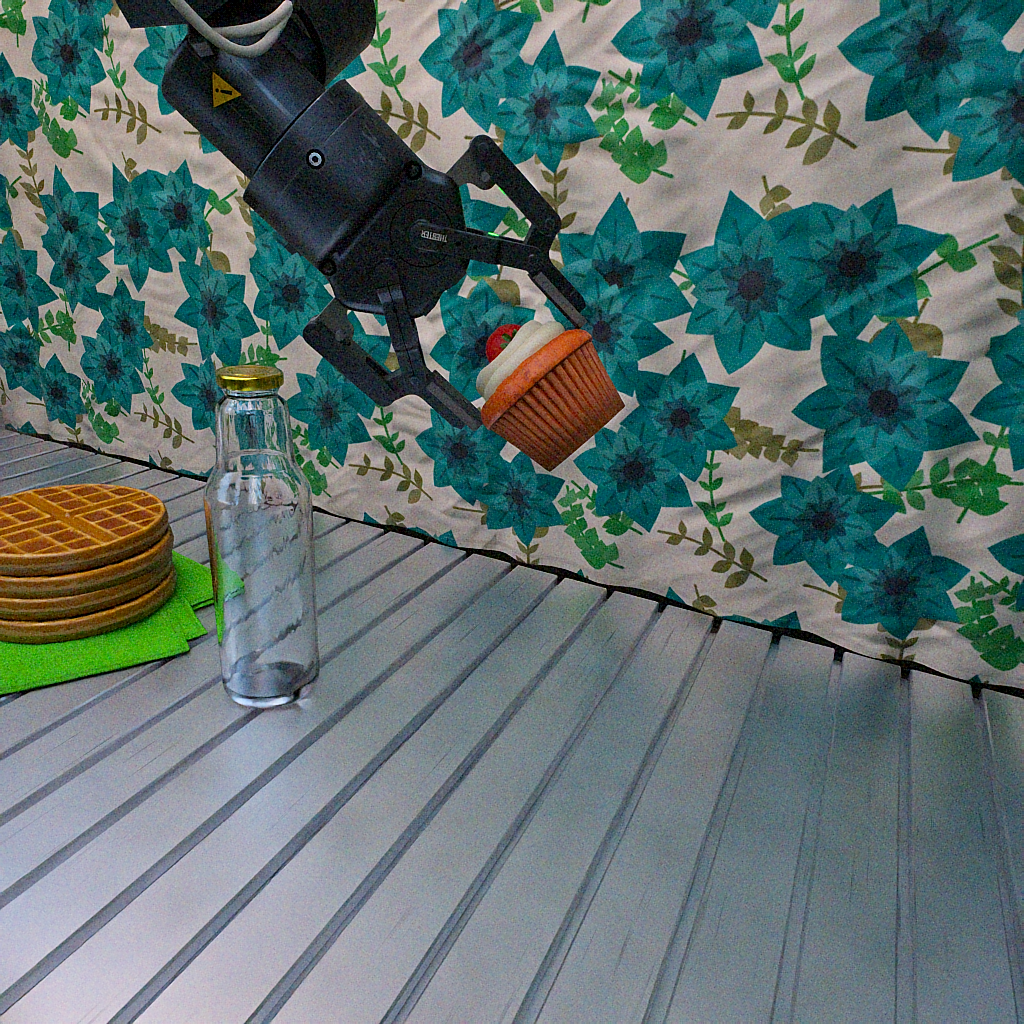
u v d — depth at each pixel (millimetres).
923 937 441
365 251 381
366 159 345
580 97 692
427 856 476
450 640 711
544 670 686
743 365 698
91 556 648
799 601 755
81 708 595
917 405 644
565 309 402
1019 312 598
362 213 350
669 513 785
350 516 965
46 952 403
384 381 411
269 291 907
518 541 870
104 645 657
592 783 544
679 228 692
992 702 666
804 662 709
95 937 413
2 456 1108
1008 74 552
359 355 410
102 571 654
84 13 913
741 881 471
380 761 565
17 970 393
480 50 710
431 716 605
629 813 536
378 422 905
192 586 765
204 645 681
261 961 405
